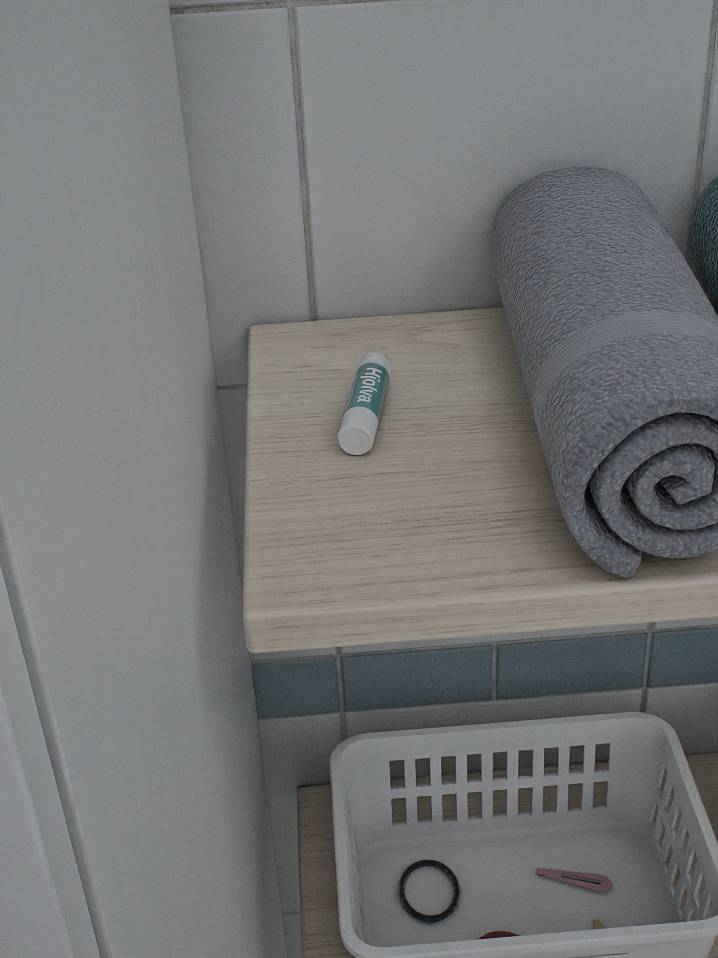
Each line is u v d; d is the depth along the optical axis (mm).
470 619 486
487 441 571
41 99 275
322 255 661
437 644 813
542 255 559
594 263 533
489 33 604
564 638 820
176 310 518
